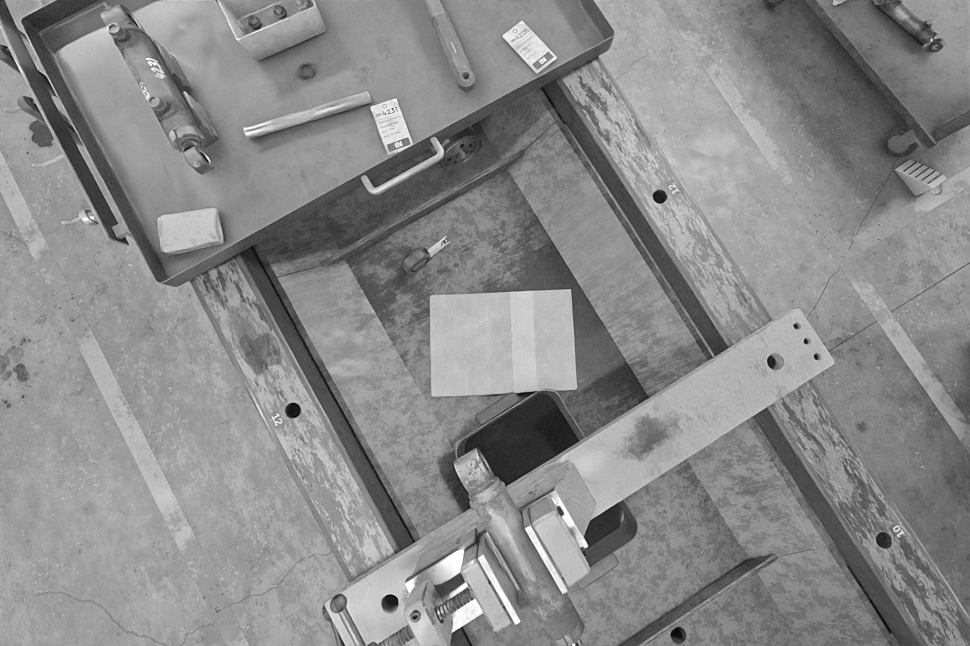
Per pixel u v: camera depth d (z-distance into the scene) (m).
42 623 1.609
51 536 1.644
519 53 0.821
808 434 0.757
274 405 0.749
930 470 1.722
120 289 1.751
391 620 0.692
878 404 1.747
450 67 0.821
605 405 0.908
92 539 1.645
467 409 0.902
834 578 0.810
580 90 0.822
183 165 0.791
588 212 0.895
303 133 0.802
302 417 0.747
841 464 0.753
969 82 1.692
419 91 0.814
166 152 0.794
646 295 0.873
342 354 0.853
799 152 1.861
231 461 1.684
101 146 0.792
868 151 1.867
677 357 0.867
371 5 0.832
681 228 0.795
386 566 0.701
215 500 1.667
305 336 0.834
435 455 0.870
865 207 1.839
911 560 0.737
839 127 1.877
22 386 1.703
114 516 1.655
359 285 0.927
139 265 1.763
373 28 0.827
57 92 0.766
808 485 0.776
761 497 0.843
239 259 0.777
